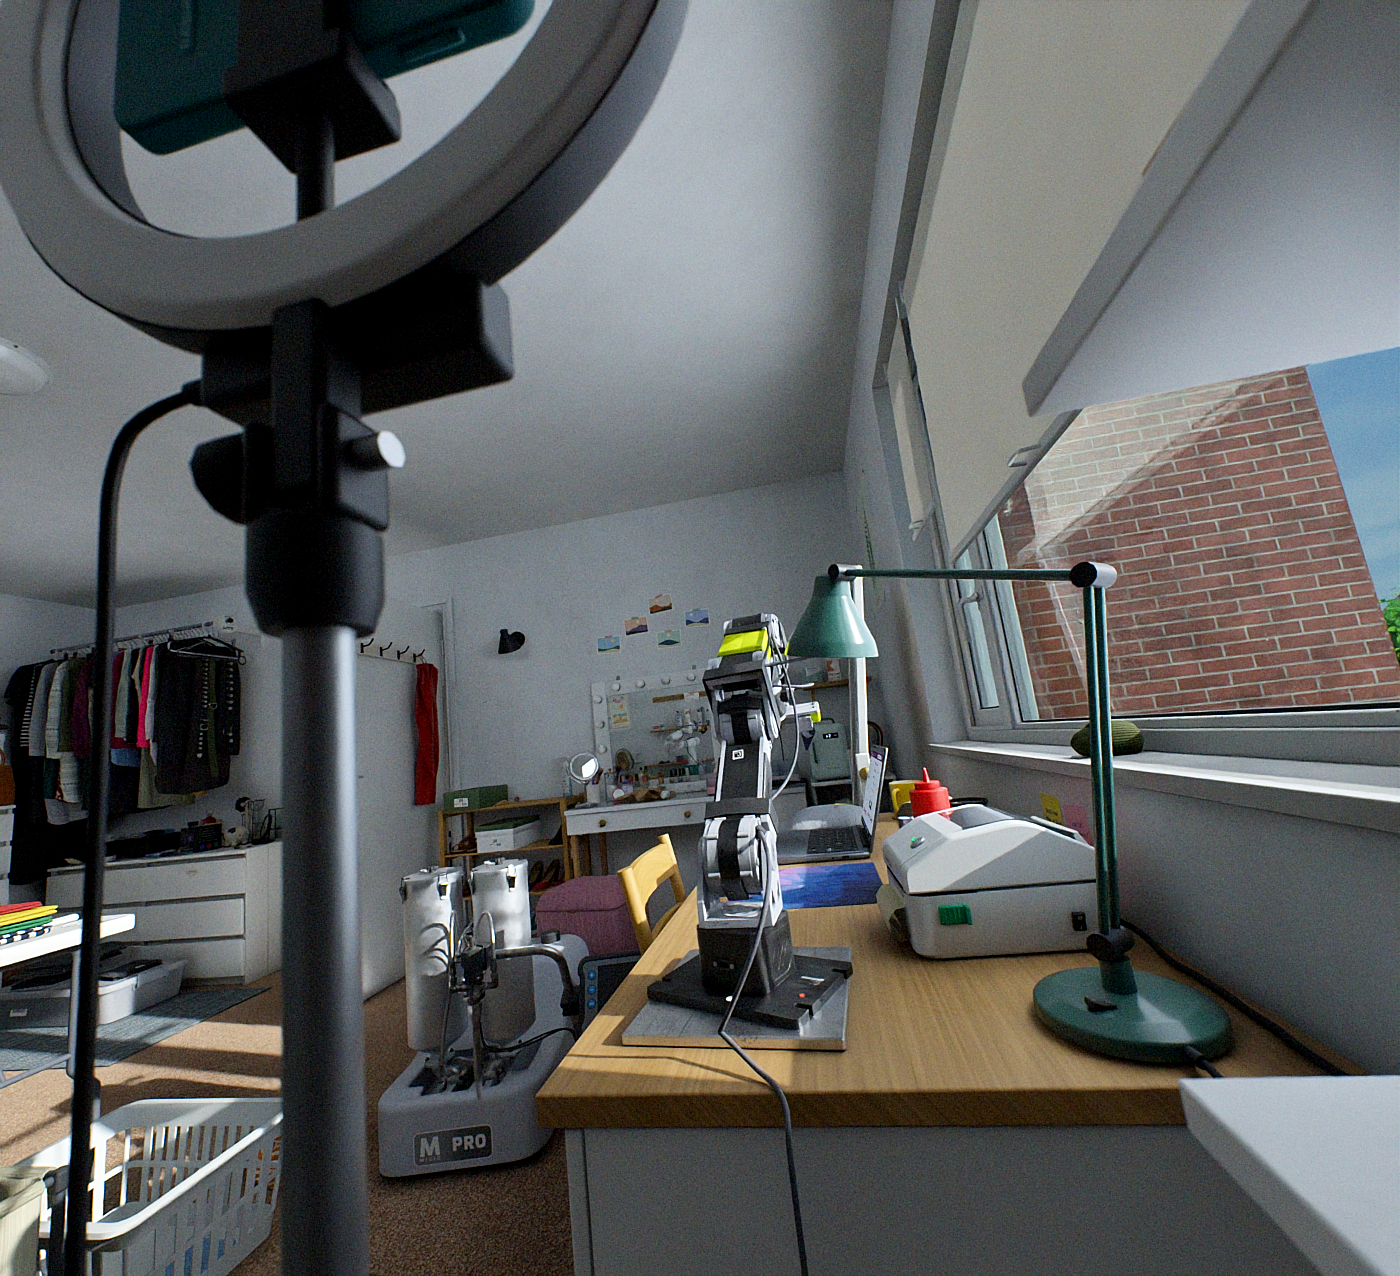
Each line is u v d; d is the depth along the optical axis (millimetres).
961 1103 396
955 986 548
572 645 3353
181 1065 2160
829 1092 412
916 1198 397
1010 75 776
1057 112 677
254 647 3764
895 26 1152
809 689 3025
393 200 156
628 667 3272
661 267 1709
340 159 191
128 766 3365
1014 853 608
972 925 604
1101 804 459
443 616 3519
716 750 3059
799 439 2805
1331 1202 149
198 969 3045
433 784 3159
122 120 189
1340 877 419
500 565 3512
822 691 3054
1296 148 133
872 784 1260
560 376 2141
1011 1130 393
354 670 153
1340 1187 153
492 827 2945
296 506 159
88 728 3295
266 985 2956
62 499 2574
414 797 3082
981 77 866
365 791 2751
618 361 2096
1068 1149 385
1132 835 699
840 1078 425
